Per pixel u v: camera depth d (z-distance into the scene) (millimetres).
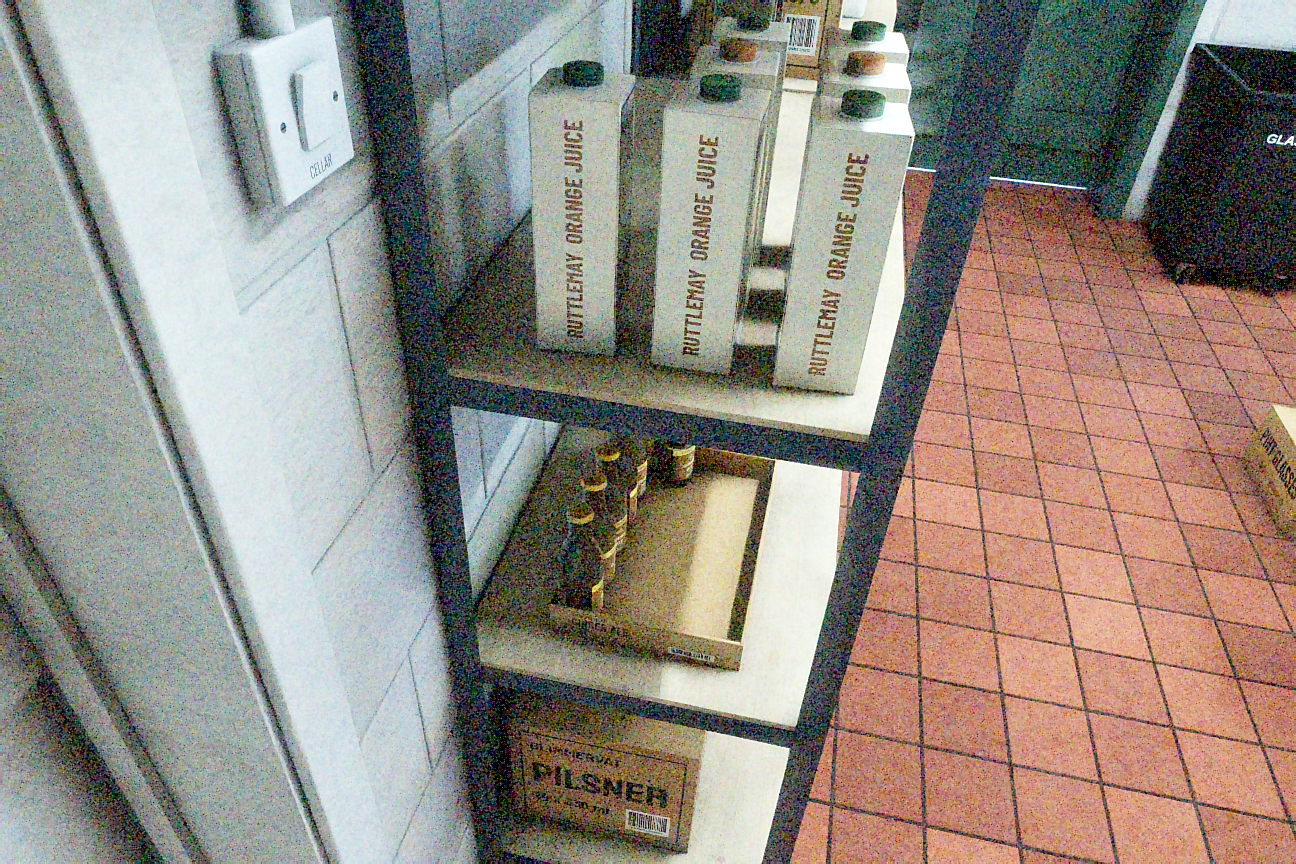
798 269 687
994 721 1619
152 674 629
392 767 895
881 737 1586
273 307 560
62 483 517
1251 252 2854
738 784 1370
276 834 747
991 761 1556
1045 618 1819
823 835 1436
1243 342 2733
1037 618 1818
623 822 1262
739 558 1147
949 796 1498
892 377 668
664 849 1284
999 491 2132
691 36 1470
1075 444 2289
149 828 769
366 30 595
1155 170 3305
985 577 1906
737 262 698
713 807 1338
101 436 483
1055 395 2463
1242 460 2263
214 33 466
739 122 633
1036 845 1436
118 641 612
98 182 392
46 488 523
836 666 877
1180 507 2109
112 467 497
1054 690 1678
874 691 1661
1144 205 3384
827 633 852
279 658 609
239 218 511
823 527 1205
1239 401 2479
